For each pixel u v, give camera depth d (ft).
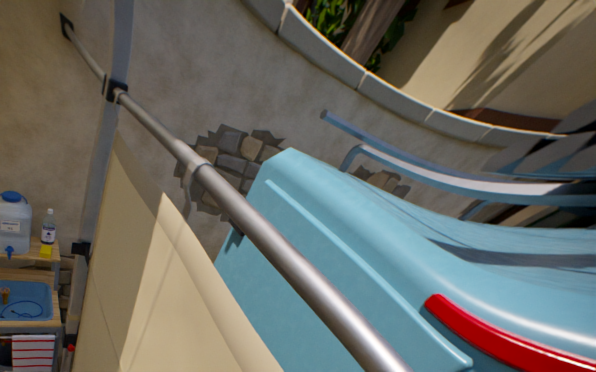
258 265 3.036
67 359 4.415
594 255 2.972
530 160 1.684
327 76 5.956
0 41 4.391
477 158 9.167
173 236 1.514
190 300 1.372
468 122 8.017
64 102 4.926
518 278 1.745
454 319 1.650
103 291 2.637
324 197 2.533
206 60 5.132
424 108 7.224
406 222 2.266
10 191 5.228
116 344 2.384
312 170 2.752
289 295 2.690
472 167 9.354
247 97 5.777
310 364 2.498
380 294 2.010
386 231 2.142
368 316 2.090
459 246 2.311
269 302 2.904
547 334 1.544
